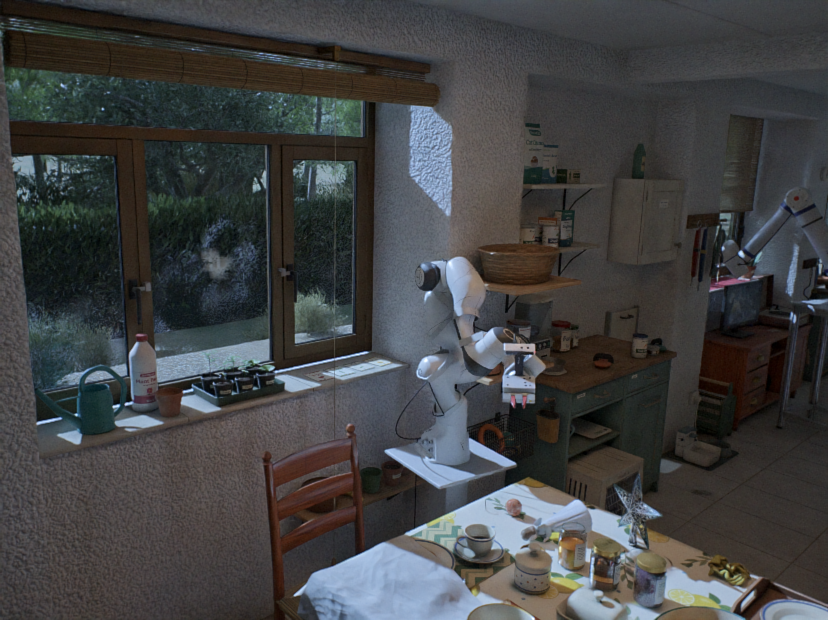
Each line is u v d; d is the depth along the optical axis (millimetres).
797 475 4224
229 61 2115
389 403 3076
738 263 4796
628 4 2442
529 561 1723
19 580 1905
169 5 1912
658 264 4311
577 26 2862
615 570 1730
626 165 4049
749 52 3050
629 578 1803
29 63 1766
